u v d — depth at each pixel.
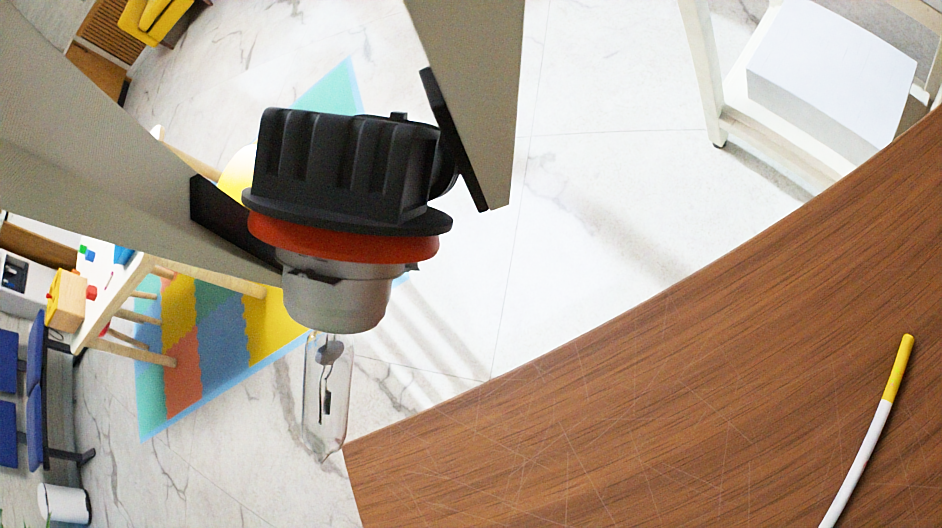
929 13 0.241
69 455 2.144
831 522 0.169
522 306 1.108
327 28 1.930
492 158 0.067
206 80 2.535
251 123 2.009
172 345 1.862
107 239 0.051
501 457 0.288
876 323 0.193
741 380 0.230
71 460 2.168
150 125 2.932
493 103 0.054
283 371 1.446
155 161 0.054
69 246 2.695
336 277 0.065
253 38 2.346
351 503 1.182
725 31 1.018
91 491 2.163
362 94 1.635
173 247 0.060
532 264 1.125
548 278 1.095
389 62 1.616
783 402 0.213
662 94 1.070
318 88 1.788
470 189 0.076
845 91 0.613
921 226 0.186
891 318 0.188
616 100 1.130
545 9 1.332
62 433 2.421
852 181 0.218
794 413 0.208
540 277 1.106
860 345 0.196
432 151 0.073
